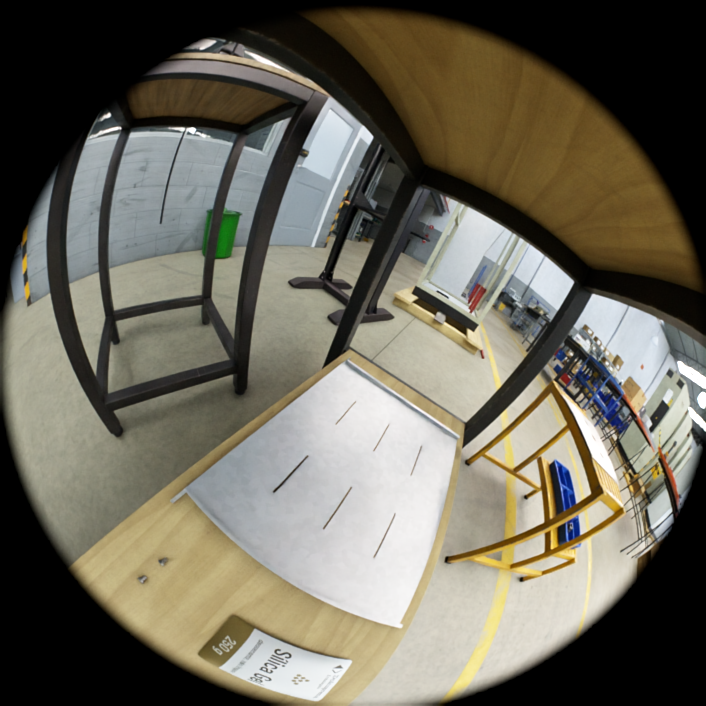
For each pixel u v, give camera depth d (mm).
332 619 152
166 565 119
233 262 1481
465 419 1004
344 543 266
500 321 5203
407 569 249
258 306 1101
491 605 265
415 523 331
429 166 401
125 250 834
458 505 592
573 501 390
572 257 326
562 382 2252
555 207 223
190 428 478
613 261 185
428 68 65
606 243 167
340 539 270
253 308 483
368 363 704
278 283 1435
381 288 1339
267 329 974
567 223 236
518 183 243
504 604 257
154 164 590
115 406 296
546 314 3607
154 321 690
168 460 379
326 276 1647
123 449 314
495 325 4047
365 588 208
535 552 436
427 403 654
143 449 354
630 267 140
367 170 1114
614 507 142
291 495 302
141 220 819
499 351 2418
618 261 168
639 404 1123
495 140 160
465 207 1956
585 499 182
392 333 1462
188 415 503
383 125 207
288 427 403
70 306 134
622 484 1126
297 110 214
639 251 89
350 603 180
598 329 6314
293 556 222
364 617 157
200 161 891
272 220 365
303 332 1068
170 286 923
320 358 958
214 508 228
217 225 587
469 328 2010
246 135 393
